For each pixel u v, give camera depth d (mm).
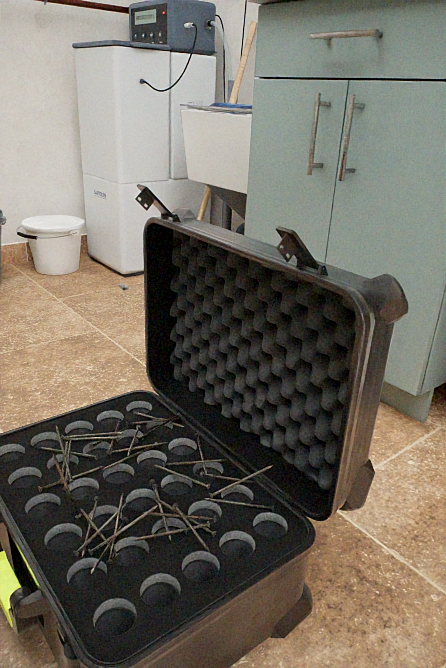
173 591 635
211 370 934
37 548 658
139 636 558
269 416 830
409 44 974
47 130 2072
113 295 1880
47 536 684
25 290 1886
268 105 1282
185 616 582
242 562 653
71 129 2129
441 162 978
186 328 974
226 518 719
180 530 683
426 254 1045
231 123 1541
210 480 788
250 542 696
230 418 919
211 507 753
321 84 1147
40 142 2072
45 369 1368
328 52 1114
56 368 1376
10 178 2049
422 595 791
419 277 1069
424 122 986
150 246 911
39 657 679
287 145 1264
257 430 858
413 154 1018
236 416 895
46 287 1923
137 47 1763
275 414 823
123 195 1918
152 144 1917
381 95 1041
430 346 1102
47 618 651
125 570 634
